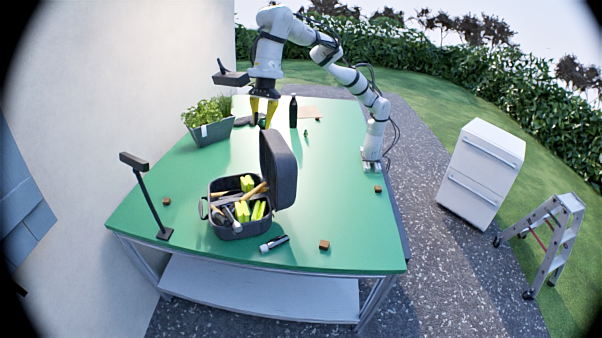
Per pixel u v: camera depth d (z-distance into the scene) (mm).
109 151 836
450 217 1990
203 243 771
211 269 1225
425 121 4061
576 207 950
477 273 1445
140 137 1071
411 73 8903
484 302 1222
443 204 2006
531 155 3346
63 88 500
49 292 406
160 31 1042
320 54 783
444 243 1730
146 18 883
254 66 573
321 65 813
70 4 395
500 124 4650
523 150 1446
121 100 873
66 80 505
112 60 742
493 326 1044
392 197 1044
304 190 1057
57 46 413
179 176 1090
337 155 1325
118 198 914
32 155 397
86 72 603
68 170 583
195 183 1053
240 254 751
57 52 422
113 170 874
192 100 1607
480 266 1497
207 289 1112
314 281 1222
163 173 1102
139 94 1005
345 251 788
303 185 1087
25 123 353
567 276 1178
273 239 792
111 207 859
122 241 825
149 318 1042
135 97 977
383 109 1064
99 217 770
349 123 1723
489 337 983
